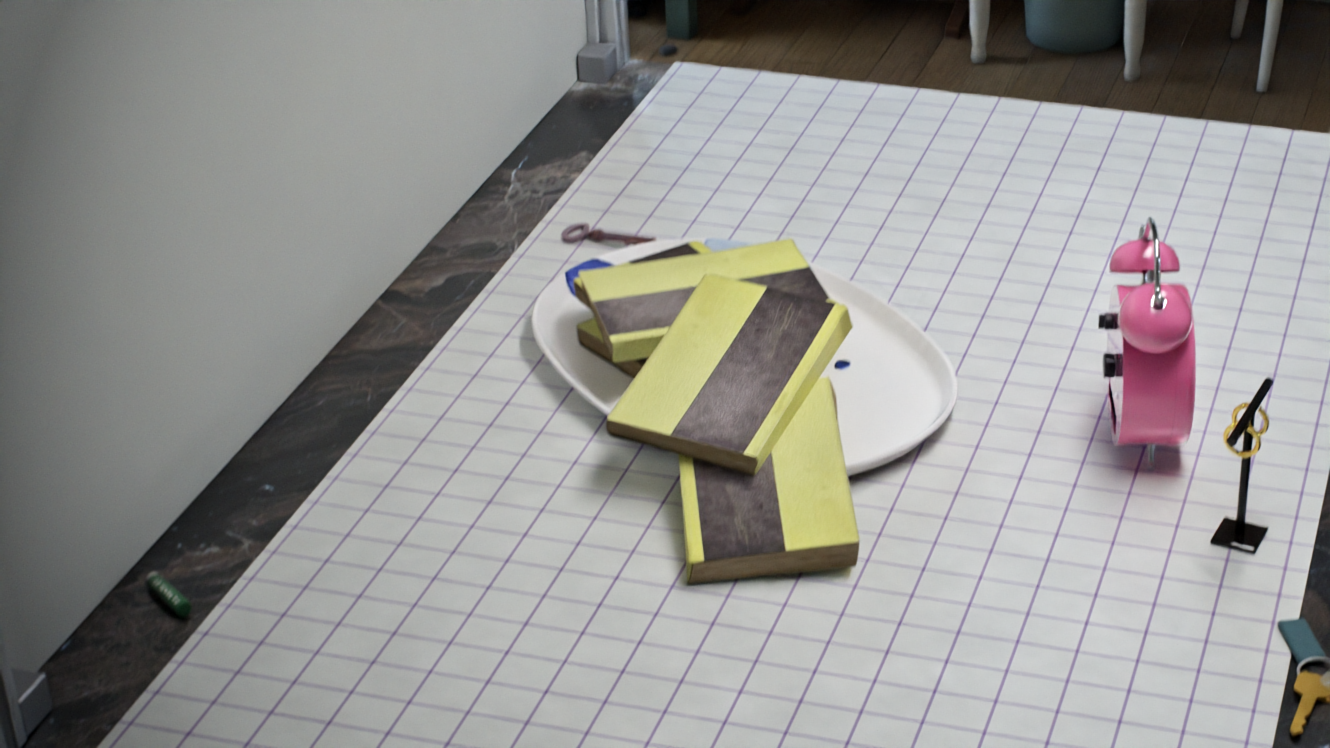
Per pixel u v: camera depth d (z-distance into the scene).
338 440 1.707
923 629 1.520
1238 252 1.946
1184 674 1.482
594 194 2.030
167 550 1.593
